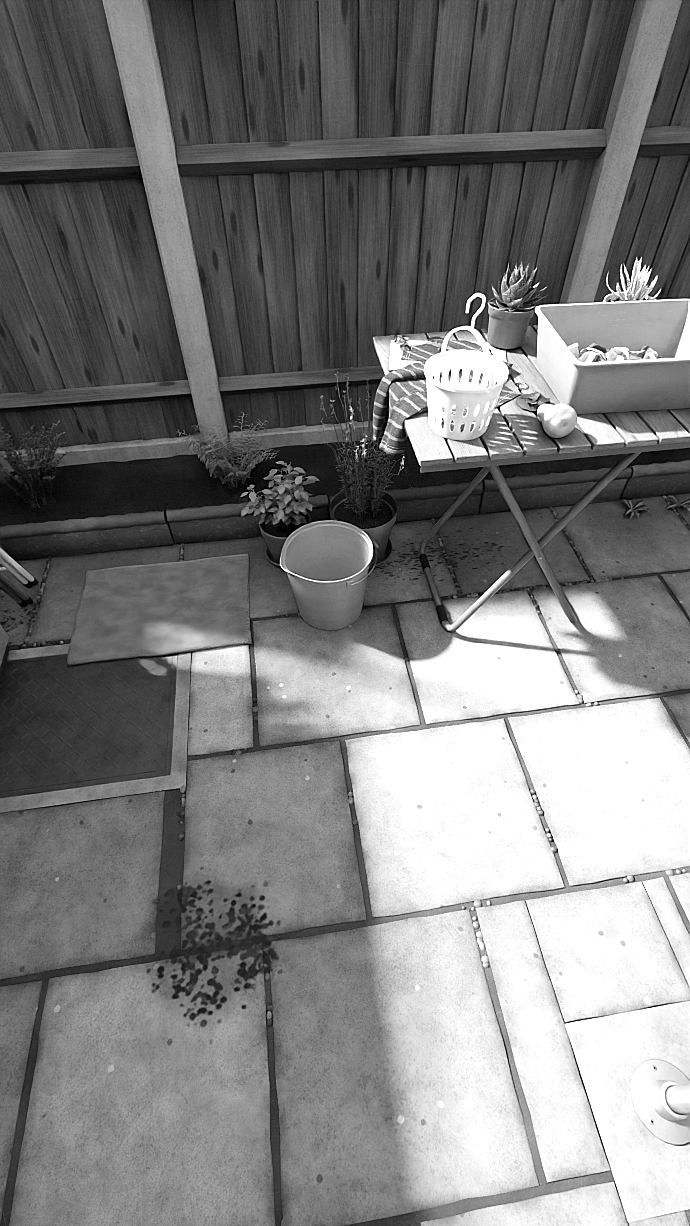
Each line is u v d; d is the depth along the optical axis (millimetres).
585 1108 1078
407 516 2161
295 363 2124
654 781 1495
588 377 1216
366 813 1445
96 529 1996
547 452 1220
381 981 1212
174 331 1981
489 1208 994
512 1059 1130
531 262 1982
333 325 2036
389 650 1776
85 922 1287
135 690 1686
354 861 1370
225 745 1568
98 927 1280
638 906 1302
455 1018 1170
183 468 2242
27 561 2039
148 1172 1025
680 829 1414
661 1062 1117
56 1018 1172
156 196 1646
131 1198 1004
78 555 2064
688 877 1341
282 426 2298
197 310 1886
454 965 1229
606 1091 1094
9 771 1523
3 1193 1009
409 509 2137
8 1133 1059
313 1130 1060
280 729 1600
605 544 2082
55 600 1919
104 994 1199
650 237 1975
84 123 1546
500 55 1572
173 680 1707
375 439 1507
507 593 1927
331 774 1512
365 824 1426
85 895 1323
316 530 1799
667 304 1390
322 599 1691
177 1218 987
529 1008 1179
